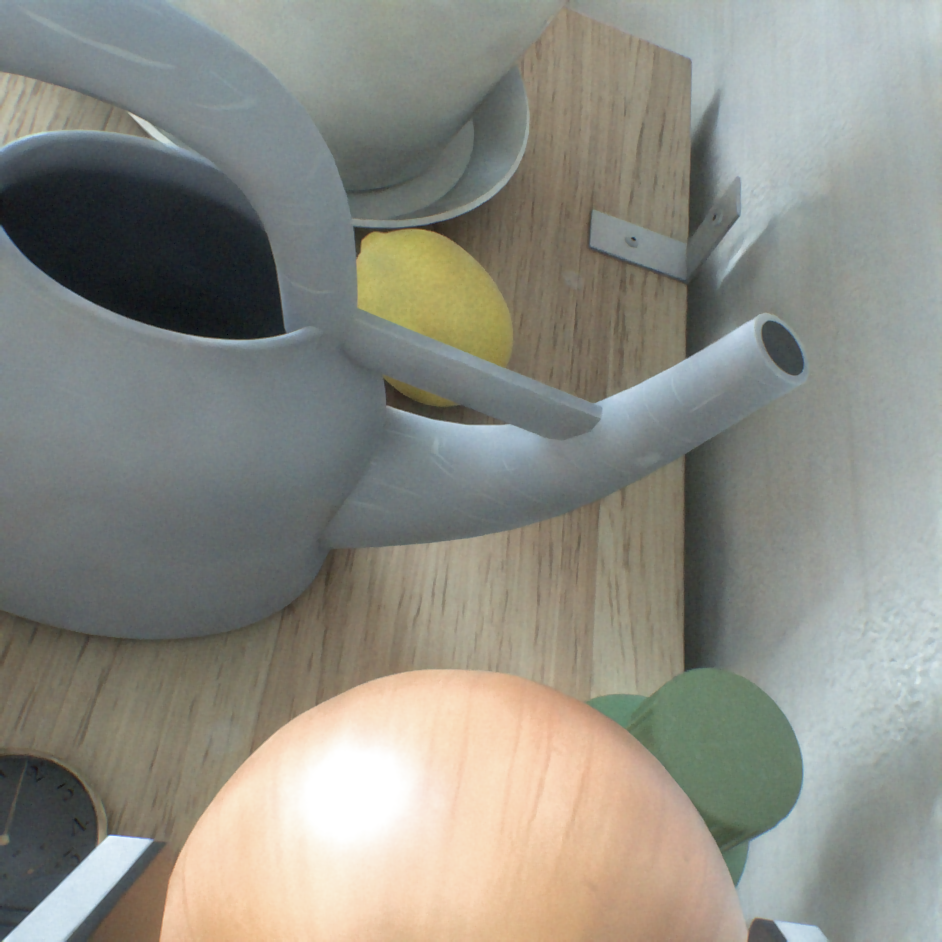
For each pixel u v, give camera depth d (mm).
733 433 514
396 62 429
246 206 329
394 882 140
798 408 467
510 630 431
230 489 317
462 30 420
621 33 647
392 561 428
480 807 146
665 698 268
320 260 288
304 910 141
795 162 540
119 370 295
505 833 144
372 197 510
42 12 249
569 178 572
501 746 153
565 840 145
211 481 314
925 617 358
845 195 485
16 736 354
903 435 396
